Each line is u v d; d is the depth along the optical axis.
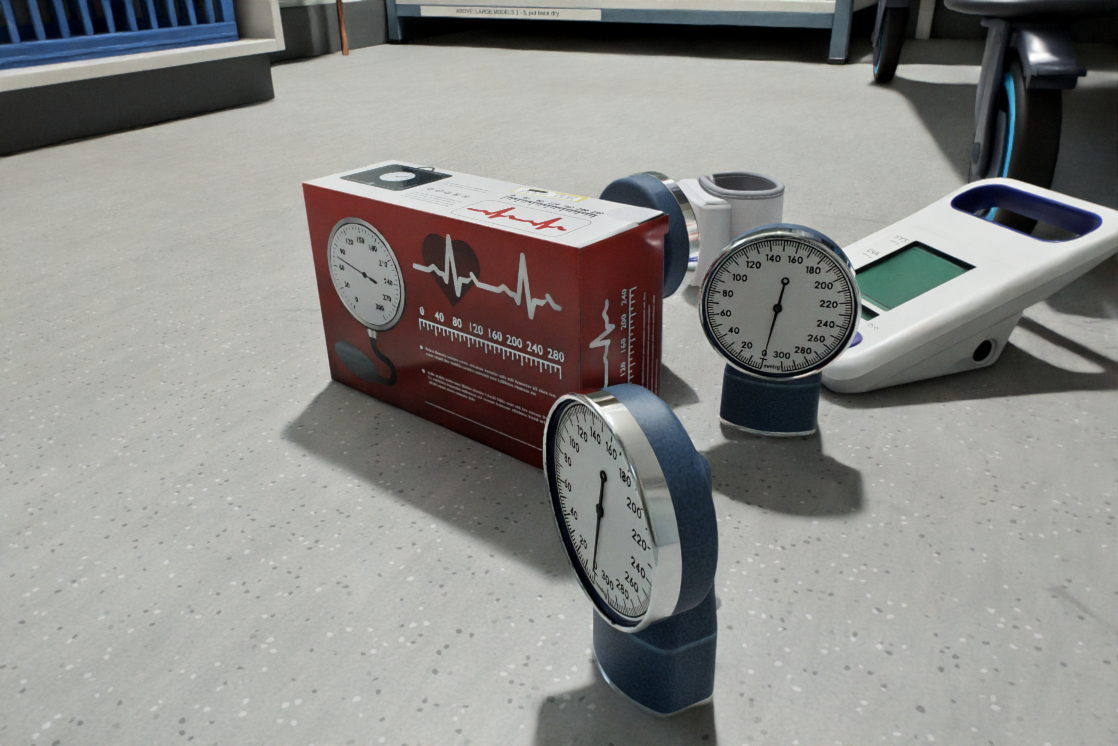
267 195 0.912
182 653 0.322
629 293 0.399
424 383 0.463
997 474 0.422
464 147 1.112
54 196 0.920
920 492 0.409
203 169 1.022
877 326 0.501
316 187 0.461
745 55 1.945
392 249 0.439
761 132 1.172
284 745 0.285
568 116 1.298
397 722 0.292
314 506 0.405
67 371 0.539
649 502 0.237
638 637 0.281
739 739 0.284
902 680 0.306
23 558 0.374
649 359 0.428
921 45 2.075
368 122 1.277
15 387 0.520
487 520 0.394
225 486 0.421
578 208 0.413
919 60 1.826
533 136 1.169
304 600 0.347
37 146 1.150
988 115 0.684
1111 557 0.364
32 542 0.384
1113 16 2.029
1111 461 0.431
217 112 1.372
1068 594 0.344
